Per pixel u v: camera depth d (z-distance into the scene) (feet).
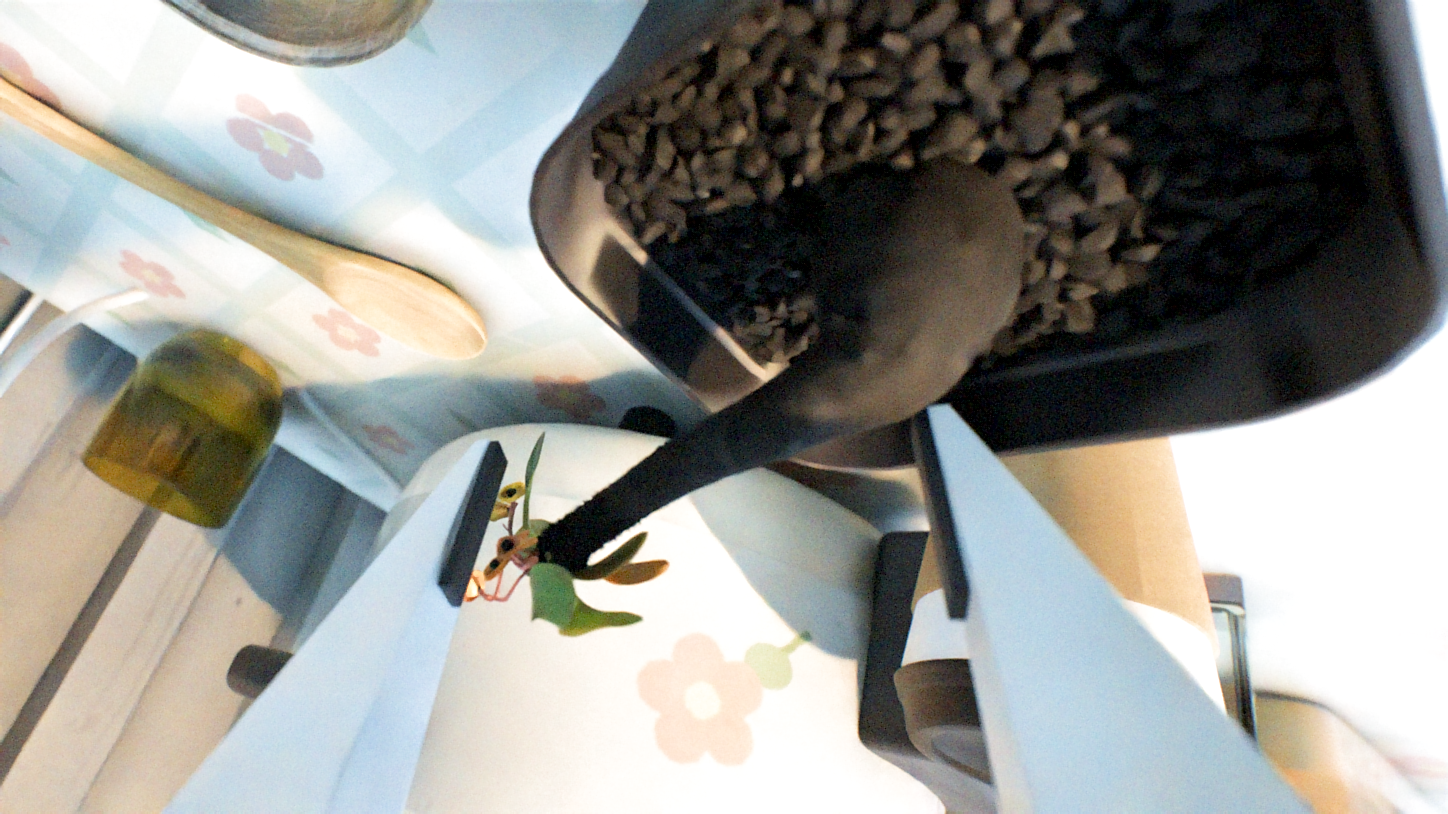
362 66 0.653
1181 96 0.272
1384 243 0.277
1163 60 0.269
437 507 0.398
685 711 0.705
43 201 1.063
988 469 0.305
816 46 0.301
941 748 0.622
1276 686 1.045
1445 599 0.766
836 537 0.825
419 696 0.342
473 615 0.798
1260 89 0.257
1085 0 0.253
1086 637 0.239
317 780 0.286
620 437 0.880
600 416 1.045
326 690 0.321
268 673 0.782
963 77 0.288
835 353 0.326
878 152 0.330
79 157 0.933
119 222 1.040
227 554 1.708
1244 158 0.280
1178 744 0.208
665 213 0.399
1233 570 0.848
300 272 0.903
